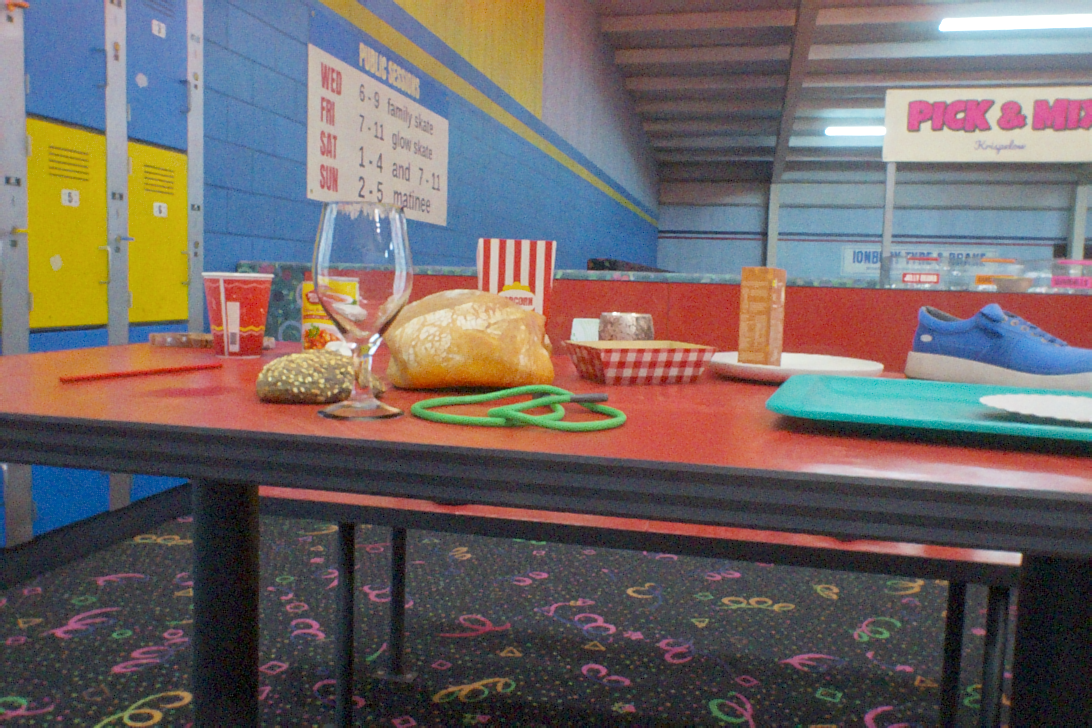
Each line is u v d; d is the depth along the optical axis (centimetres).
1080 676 82.9
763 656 202.7
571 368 114.6
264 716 168.2
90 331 251.1
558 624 217.8
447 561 263.4
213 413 69.7
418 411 70.5
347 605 159.7
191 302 296.5
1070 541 51.2
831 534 54.1
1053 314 150.5
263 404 75.2
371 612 221.7
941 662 202.5
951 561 133.6
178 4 282.1
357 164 519.1
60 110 236.2
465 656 197.7
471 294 90.7
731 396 90.7
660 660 198.8
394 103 568.1
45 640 199.2
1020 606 86.7
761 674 193.2
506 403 80.5
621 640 209.2
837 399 88.2
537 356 87.5
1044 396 84.0
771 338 105.7
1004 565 132.0
